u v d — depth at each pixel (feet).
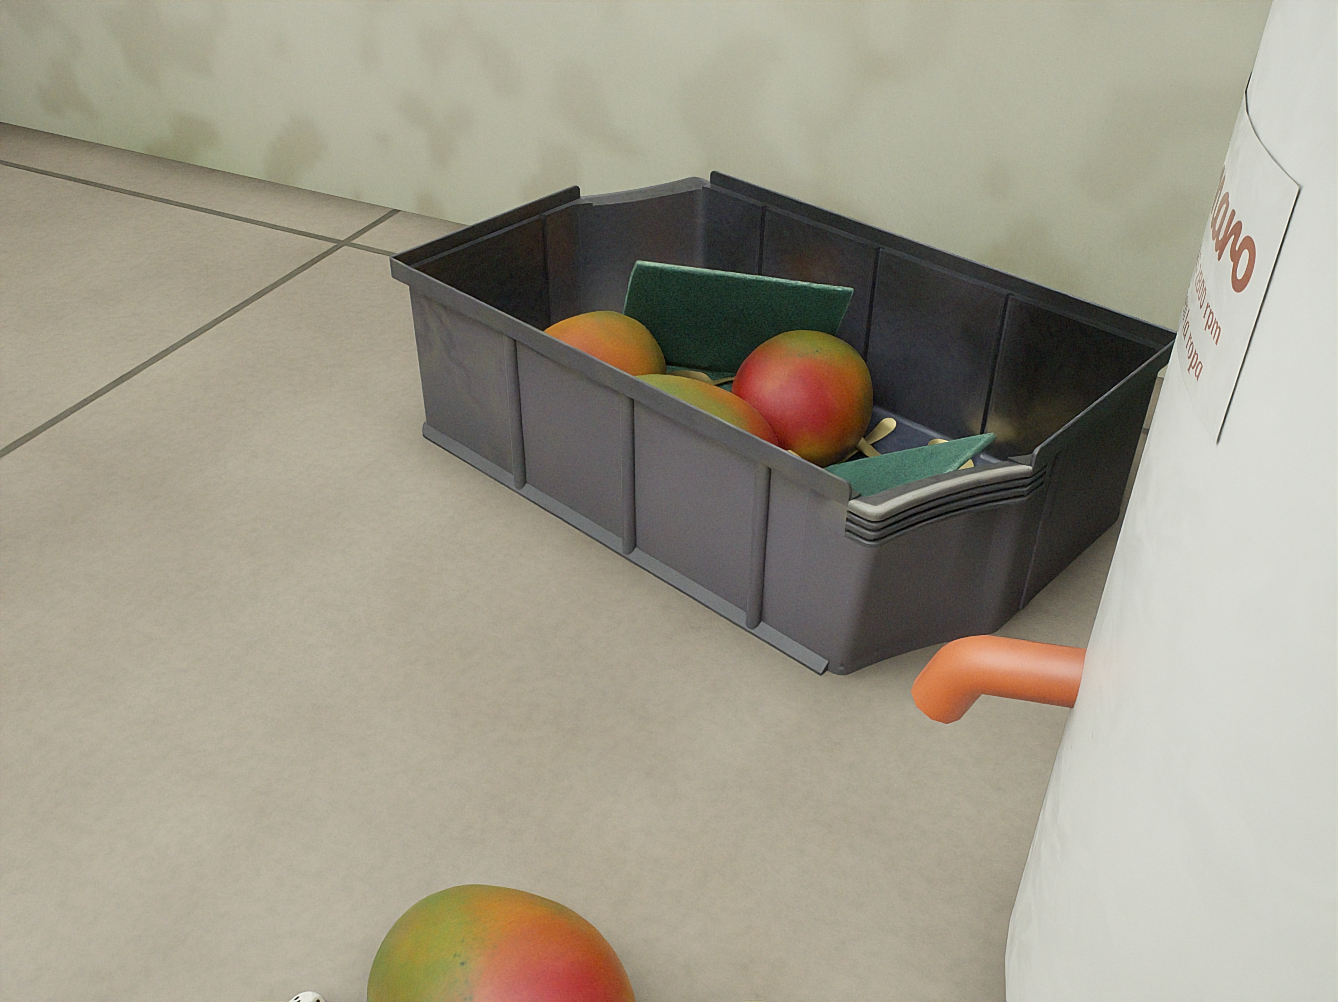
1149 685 1.412
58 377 3.767
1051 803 1.797
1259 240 1.157
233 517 3.220
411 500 3.284
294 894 2.308
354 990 2.153
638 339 3.268
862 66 3.716
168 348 3.912
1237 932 1.330
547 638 2.865
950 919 2.275
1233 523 1.222
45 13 5.032
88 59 5.062
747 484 2.700
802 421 3.172
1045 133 3.588
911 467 2.871
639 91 4.074
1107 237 3.666
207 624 2.894
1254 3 3.198
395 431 3.546
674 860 2.375
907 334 3.446
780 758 2.580
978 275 3.248
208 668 2.779
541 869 2.356
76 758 2.567
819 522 2.572
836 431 3.209
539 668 2.786
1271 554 1.171
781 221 3.584
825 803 2.487
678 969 2.190
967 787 2.523
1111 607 1.561
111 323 4.038
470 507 3.262
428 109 4.470
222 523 3.200
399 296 4.203
